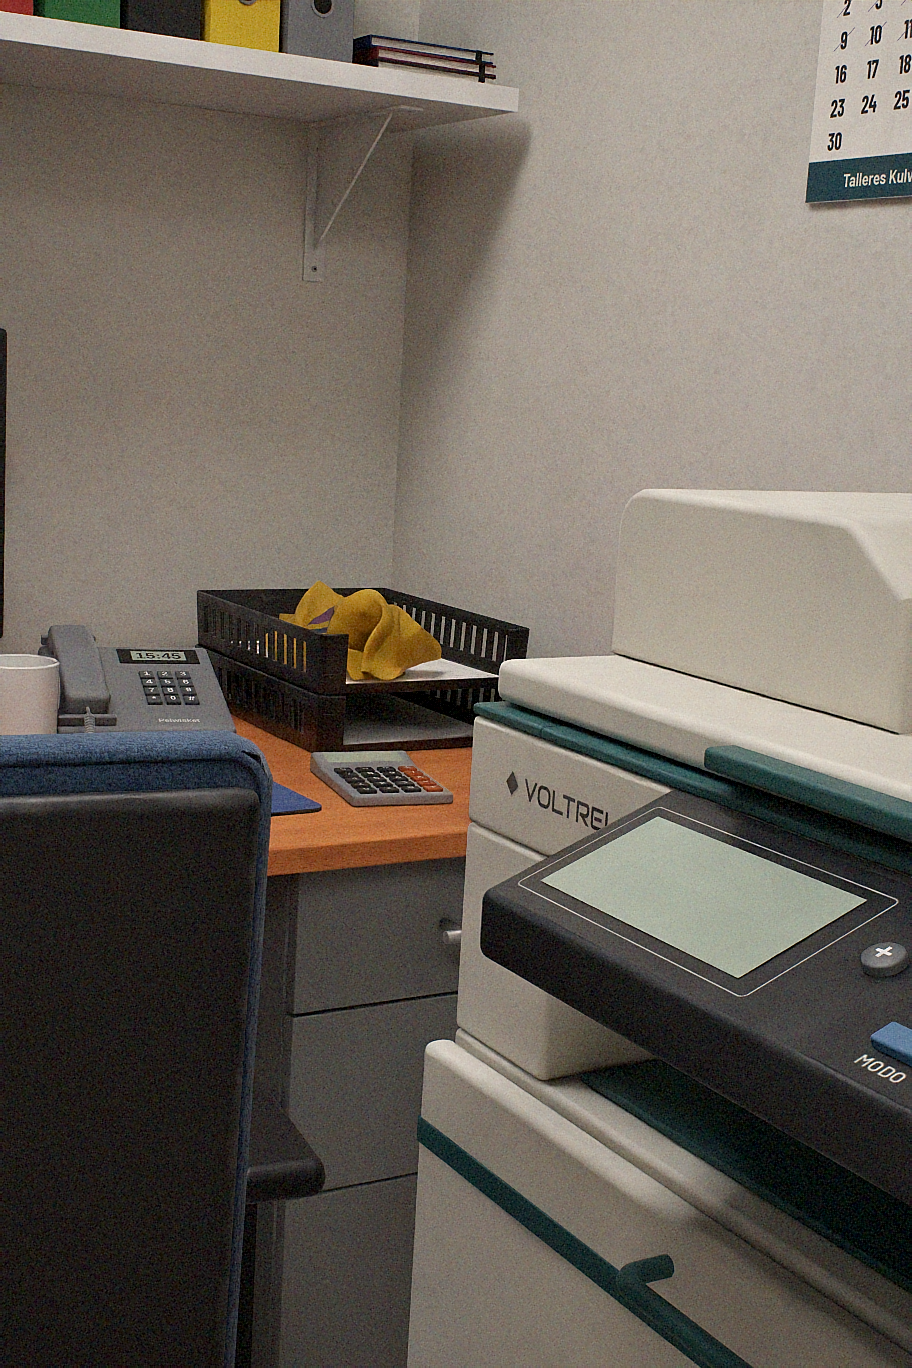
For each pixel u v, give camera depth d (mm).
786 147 1658
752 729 783
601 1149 835
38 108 2014
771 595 854
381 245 2253
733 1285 739
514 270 2061
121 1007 857
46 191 2034
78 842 827
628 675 905
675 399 1814
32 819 816
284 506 2249
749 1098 607
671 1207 781
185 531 2189
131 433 2134
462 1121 924
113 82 1938
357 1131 1661
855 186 1575
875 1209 769
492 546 2125
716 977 642
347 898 1612
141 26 1769
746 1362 697
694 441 1791
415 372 2267
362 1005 1647
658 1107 864
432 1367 962
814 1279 726
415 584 2288
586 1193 829
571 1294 843
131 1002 858
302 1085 1622
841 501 924
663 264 1823
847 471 1605
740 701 849
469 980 952
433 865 1651
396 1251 1707
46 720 1793
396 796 1698
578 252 1950
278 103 2027
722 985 637
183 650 2068
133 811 834
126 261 2094
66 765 849
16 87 1998
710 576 893
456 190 2164
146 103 2074
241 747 879
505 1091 896
